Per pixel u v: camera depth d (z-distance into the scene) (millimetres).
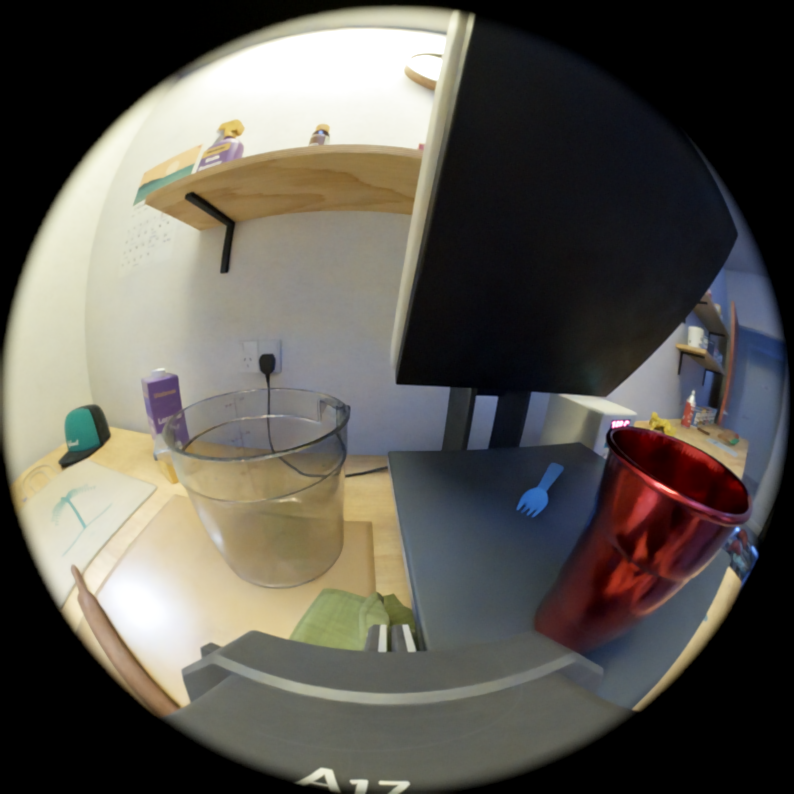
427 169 107
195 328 461
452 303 182
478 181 97
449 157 86
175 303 430
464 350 230
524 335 210
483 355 236
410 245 165
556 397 487
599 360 237
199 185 210
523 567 144
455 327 204
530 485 258
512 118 57
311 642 148
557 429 478
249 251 430
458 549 171
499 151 78
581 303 169
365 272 482
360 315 509
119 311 388
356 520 363
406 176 292
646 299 146
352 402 563
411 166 262
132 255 344
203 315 456
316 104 295
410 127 359
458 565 154
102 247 285
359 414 573
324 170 267
